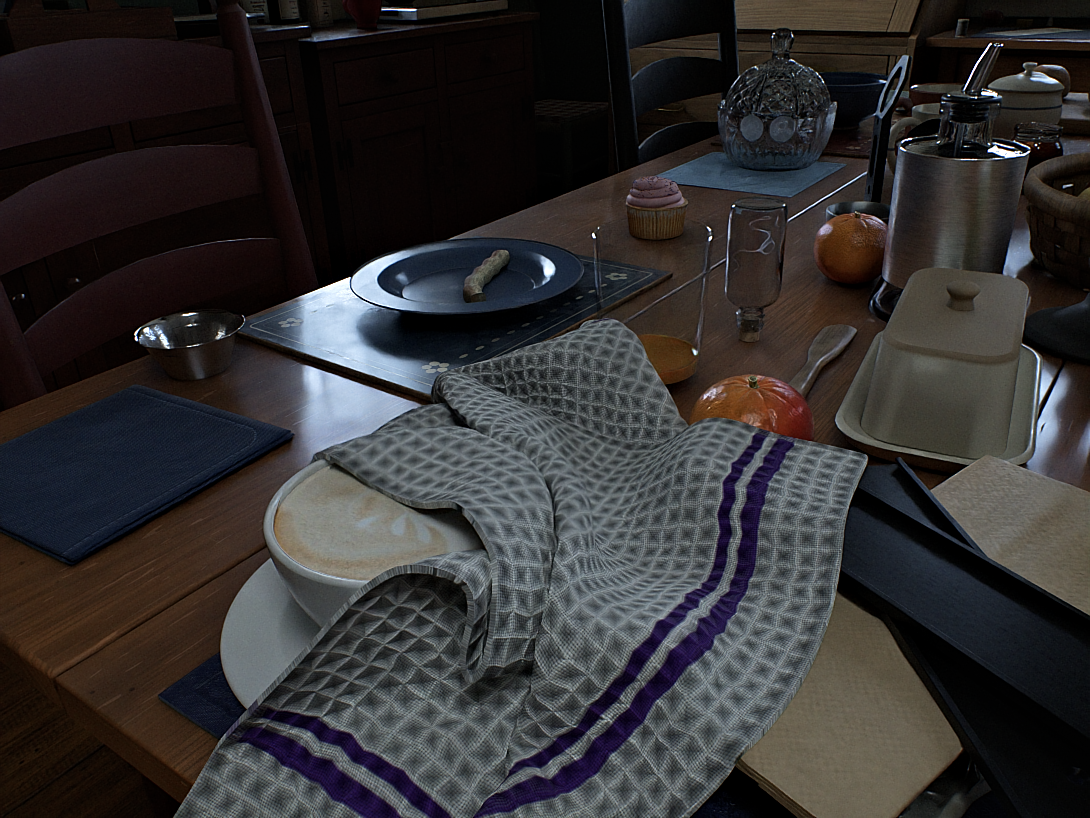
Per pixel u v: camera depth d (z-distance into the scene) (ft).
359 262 8.409
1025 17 8.762
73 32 5.706
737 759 0.921
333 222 8.193
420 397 1.960
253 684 1.120
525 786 0.968
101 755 4.272
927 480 1.604
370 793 0.979
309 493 1.214
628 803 0.954
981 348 1.581
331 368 2.127
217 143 6.758
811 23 8.382
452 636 1.030
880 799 0.876
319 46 7.389
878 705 0.982
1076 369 1.983
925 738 0.940
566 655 0.985
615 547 1.320
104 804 4.023
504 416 1.500
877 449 1.636
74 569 1.455
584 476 1.503
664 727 0.971
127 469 1.710
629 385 1.617
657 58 9.331
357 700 1.038
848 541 1.206
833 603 1.097
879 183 2.844
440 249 2.670
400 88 8.311
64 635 1.311
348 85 7.812
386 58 8.086
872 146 2.856
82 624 1.332
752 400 1.514
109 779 4.145
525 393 1.739
